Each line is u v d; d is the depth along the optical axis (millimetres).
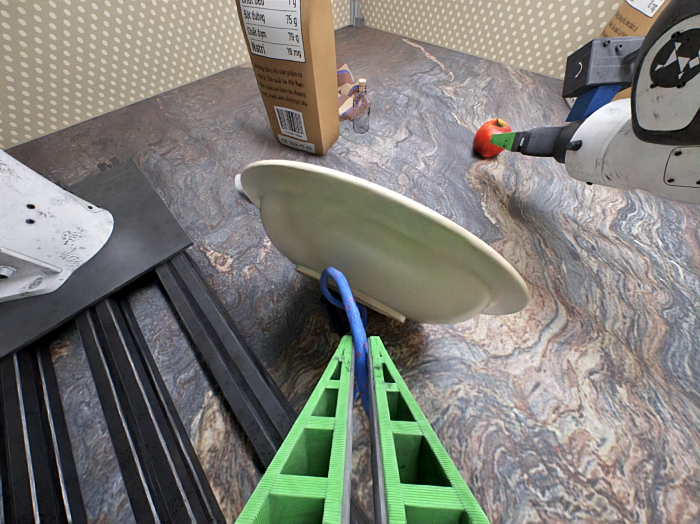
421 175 461
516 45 665
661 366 271
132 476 208
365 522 204
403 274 120
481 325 304
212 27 691
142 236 348
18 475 212
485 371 276
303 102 416
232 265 369
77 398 280
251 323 319
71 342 315
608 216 389
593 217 389
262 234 400
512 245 367
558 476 226
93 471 243
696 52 150
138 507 198
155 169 508
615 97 495
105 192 404
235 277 358
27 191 272
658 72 169
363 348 90
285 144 527
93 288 305
